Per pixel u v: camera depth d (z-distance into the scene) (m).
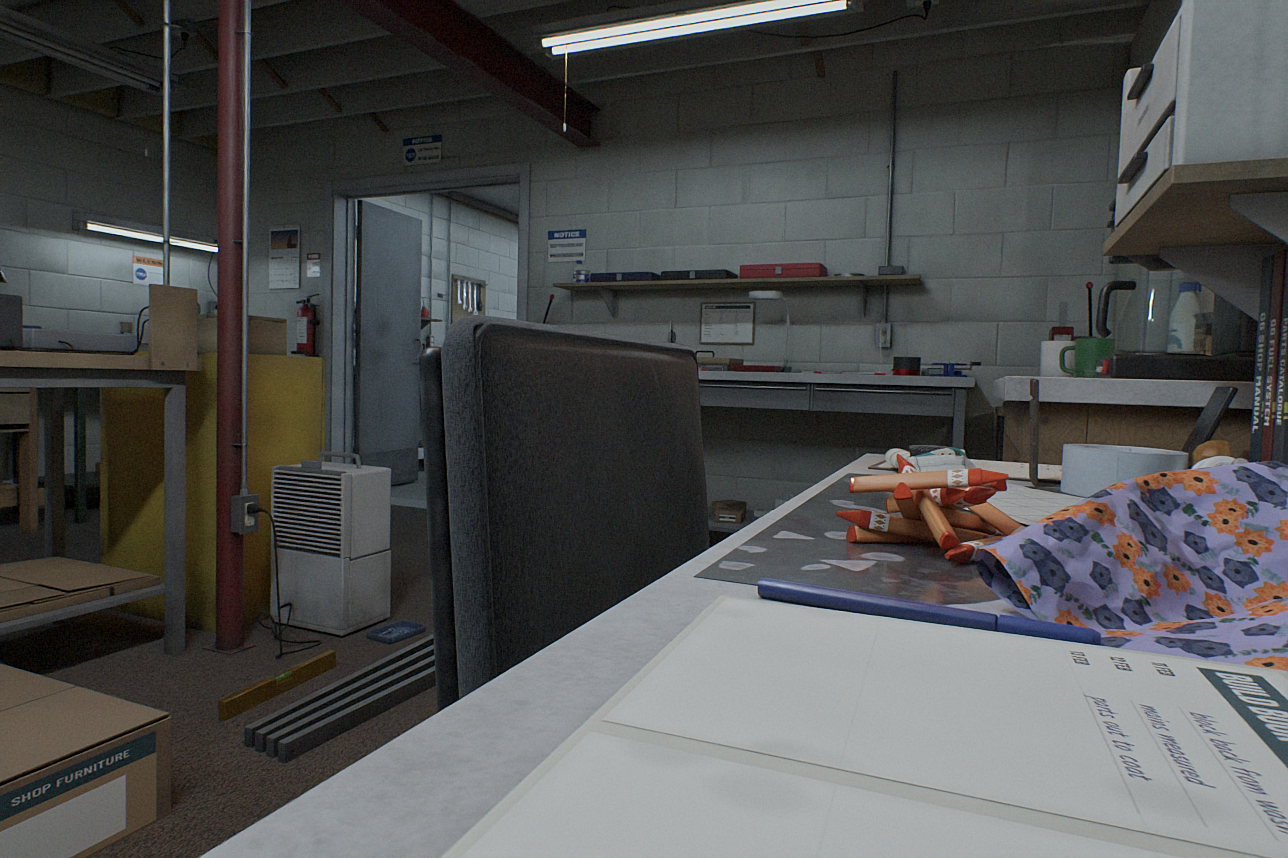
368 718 1.966
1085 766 0.205
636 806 0.180
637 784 0.189
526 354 0.518
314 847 0.184
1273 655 0.305
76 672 2.211
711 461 4.271
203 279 5.544
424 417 0.505
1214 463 0.775
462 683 0.482
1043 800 0.188
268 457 2.706
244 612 2.645
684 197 4.285
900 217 3.843
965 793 0.190
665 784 0.190
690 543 0.786
